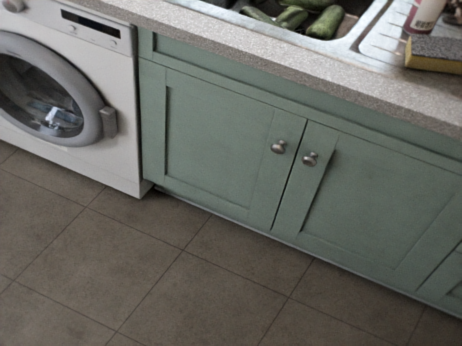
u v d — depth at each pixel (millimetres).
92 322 1799
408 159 1336
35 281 1873
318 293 1887
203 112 1555
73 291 1858
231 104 1467
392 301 1881
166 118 1645
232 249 1971
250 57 1257
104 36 1464
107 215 2031
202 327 1804
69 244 1957
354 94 1205
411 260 1625
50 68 1603
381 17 1343
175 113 1613
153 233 1995
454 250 1512
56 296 1845
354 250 1729
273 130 1470
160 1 1340
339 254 1766
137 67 1531
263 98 1398
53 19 1503
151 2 1336
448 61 1209
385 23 1331
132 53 1472
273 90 1375
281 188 1642
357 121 1329
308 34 1526
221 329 1803
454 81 1227
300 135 1439
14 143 2166
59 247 1949
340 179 1511
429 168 1328
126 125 1733
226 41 1267
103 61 1550
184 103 1562
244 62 1276
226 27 1295
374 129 1323
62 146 2010
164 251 1956
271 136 1491
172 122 1651
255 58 1253
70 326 1789
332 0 1602
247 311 1841
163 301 1850
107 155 1919
